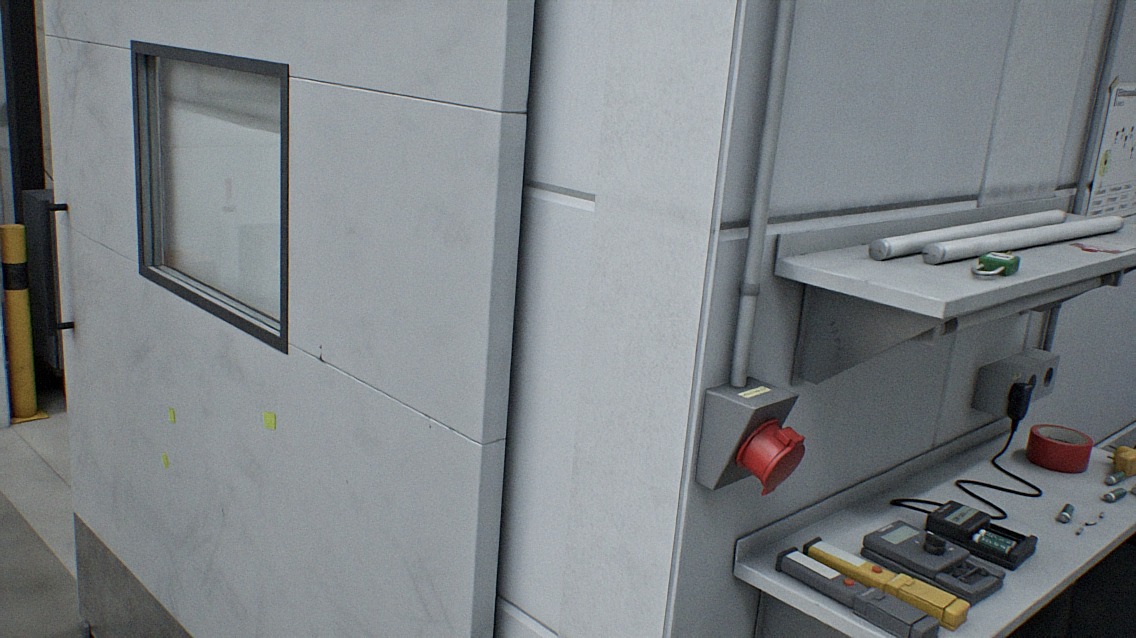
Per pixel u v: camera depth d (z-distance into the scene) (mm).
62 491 3602
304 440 1756
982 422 1832
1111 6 1768
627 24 1193
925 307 1099
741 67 1100
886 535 1375
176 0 1890
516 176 1314
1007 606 1282
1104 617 1984
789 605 1393
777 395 1200
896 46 1309
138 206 2144
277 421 1820
